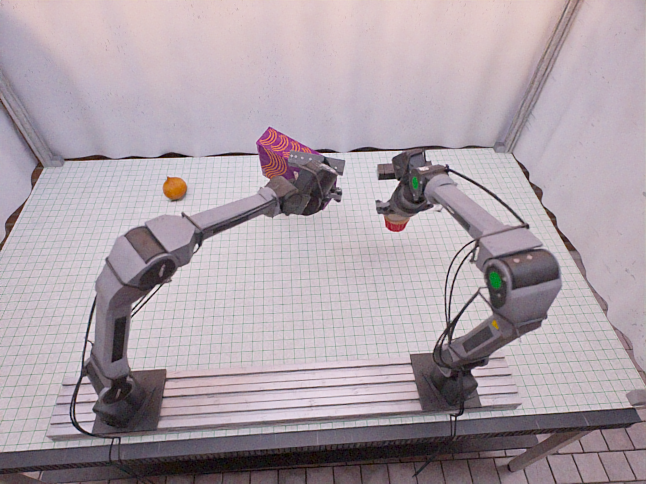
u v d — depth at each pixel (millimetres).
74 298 1073
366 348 999
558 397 933
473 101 1351
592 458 1555
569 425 898
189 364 966
